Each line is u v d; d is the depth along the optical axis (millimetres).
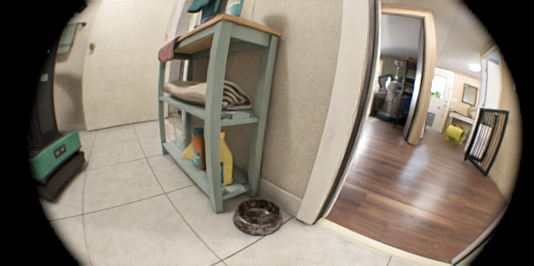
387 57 3920
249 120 493
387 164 1085
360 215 566
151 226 388
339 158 405
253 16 494
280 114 514
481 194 566
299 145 492
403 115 2866
